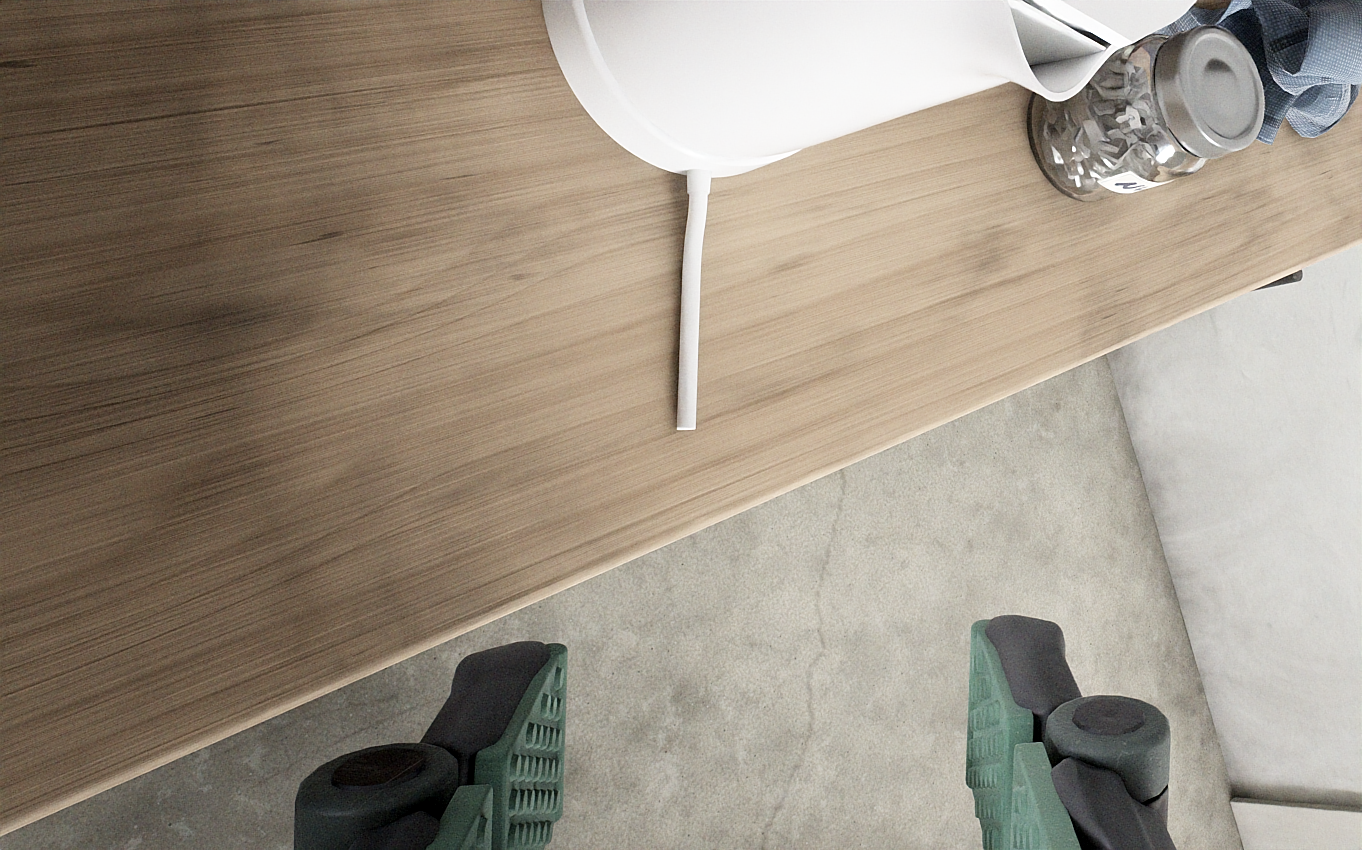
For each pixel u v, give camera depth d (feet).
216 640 1.404
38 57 1.404
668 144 1.771
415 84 1.645
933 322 2.093
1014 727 0.622
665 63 1.654
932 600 5.564
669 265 1.816
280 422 1.479
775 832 4.920
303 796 0.541
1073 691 0.654
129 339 1.406
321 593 1.473
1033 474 6.059
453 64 1.680
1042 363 2.227
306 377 1.504
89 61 1.432
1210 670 6.455
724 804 4.814
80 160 1.409
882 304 2.035
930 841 5.338
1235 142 2.165
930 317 2.091
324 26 1.590
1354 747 6.028
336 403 1.518
